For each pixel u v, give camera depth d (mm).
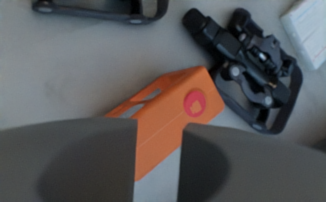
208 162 74
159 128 196
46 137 66
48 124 80
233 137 82
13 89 207
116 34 238
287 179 53
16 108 207
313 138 323
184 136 88
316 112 326
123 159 88
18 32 209
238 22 271
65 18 222
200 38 253
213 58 274
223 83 278
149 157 192
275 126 296
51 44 218
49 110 216
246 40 269
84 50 227
